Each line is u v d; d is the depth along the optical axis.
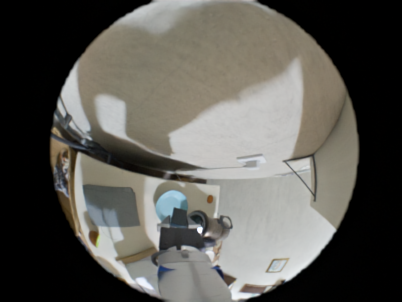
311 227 0.292
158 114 0.124
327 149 0.091
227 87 0.078
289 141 0.152
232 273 0.552
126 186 0.188
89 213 0.066
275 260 0.348
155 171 1.027
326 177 0.090
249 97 0.084
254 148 0.209
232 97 0.089
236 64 0.054
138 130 0.171
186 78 0.072
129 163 0.813
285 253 0.334
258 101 0.086
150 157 0.420
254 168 0.263
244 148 0.215
